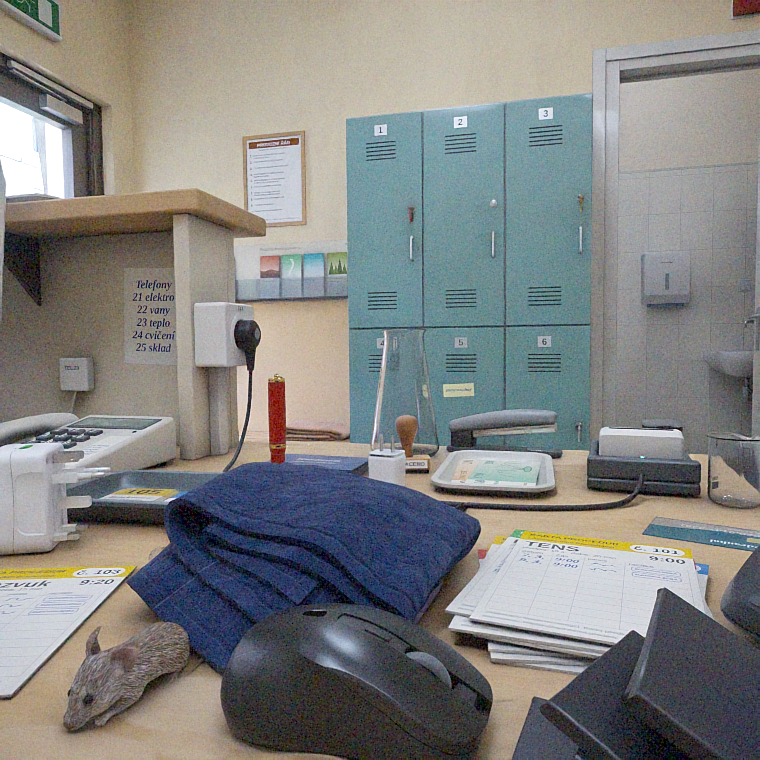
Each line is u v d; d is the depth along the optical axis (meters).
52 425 0.751
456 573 0.388
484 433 0.806
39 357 0.948
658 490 0.575
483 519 0.506
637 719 0.168
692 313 4.148
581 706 0.166
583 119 2.236
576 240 2.267
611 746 0.155
